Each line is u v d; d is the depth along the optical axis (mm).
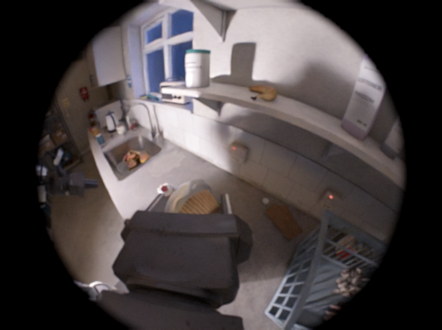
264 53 350
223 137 696
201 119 716
